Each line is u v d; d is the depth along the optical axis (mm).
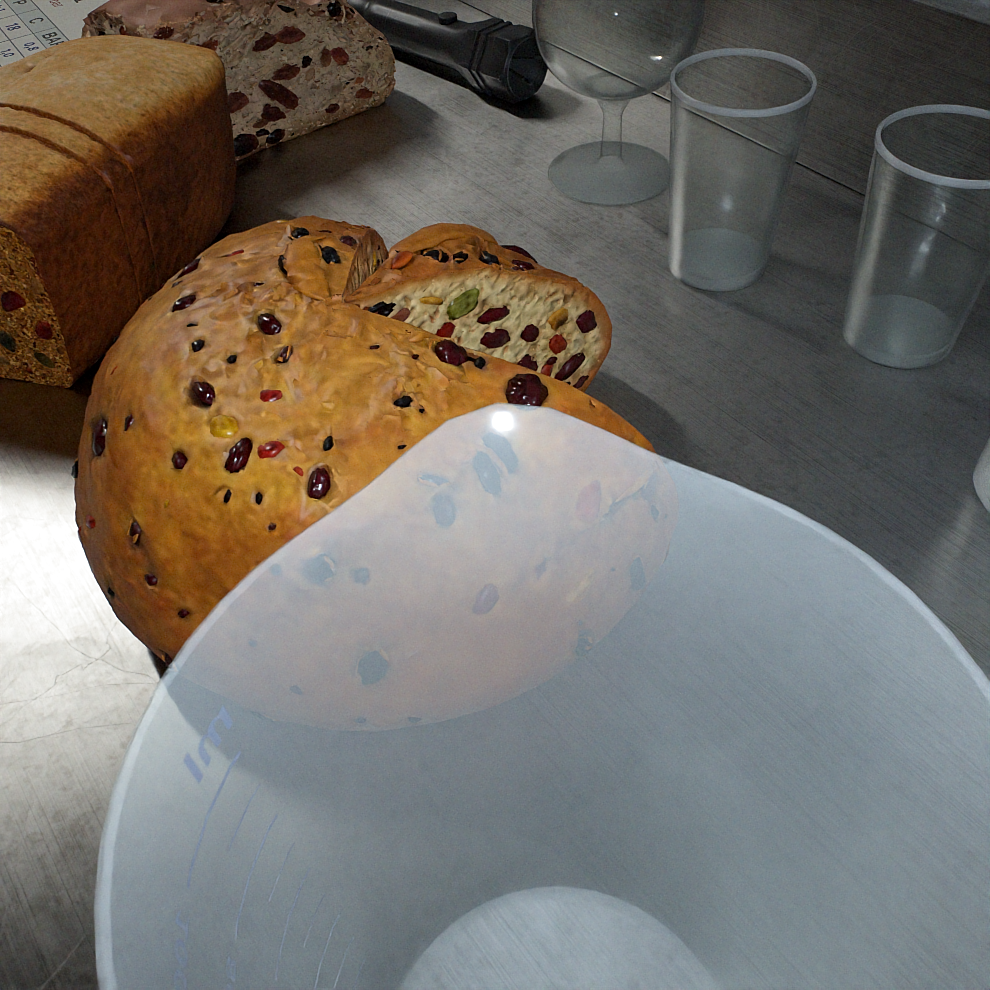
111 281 418
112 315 427
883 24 447
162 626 286
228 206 501
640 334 433
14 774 299
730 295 450
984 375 404
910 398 397
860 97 476
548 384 296
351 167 548
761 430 388
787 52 498
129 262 425
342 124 584
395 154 556
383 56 583
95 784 296
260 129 558
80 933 265
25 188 374
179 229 455
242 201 528
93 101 409
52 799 293
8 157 379
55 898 272
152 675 322
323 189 533
